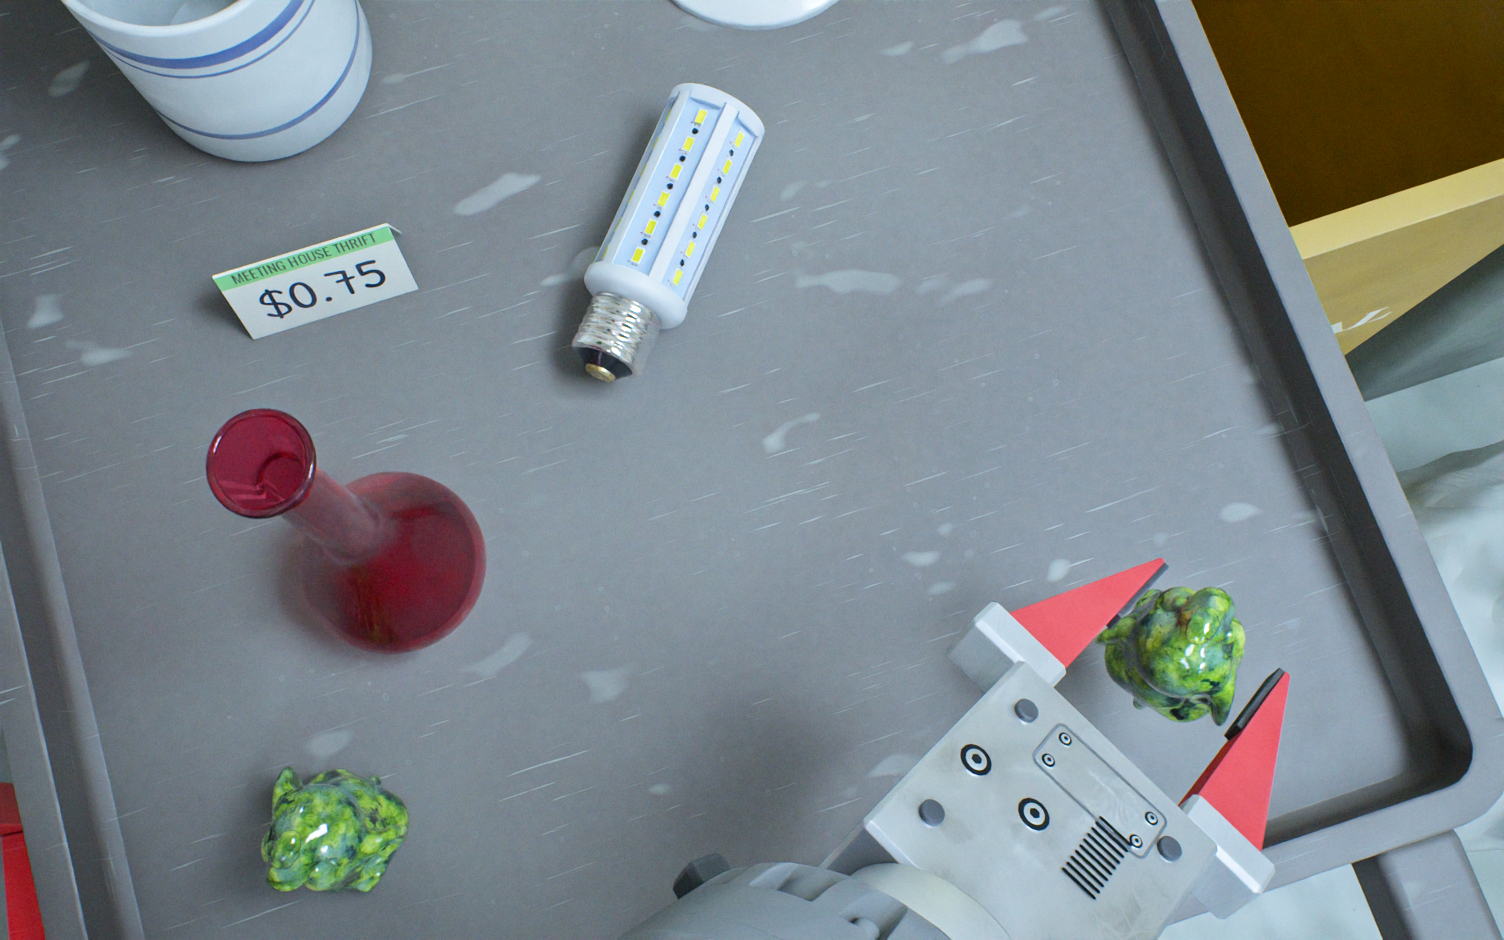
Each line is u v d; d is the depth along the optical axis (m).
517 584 0.547
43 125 0.587
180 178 0.582
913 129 0.584
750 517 0.551
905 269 0.571
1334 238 0.721
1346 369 0.532
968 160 0.581
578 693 0.538
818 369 0.563
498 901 0.523
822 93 0.587
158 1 0.577
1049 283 0.570
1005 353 0.564
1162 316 0.566
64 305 0.572
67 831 0.505
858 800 0.529
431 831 0.528
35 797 0.505
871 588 0.545
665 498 0.553
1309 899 1.369
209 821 0.530
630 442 0.558
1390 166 1.024
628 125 0.585
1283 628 0.540
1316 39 1.065
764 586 0.546
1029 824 0.371
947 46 0.591
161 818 0.530
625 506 0.553
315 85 0.550
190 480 0.556
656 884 0.524
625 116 0.586
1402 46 0.972
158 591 0.548
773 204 0.578
